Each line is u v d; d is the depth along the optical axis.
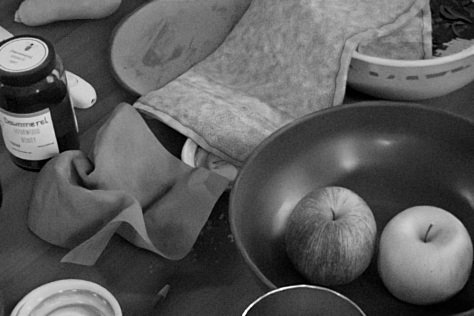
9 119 1.036
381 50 1.084
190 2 1.231
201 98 1.075
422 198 0.990
